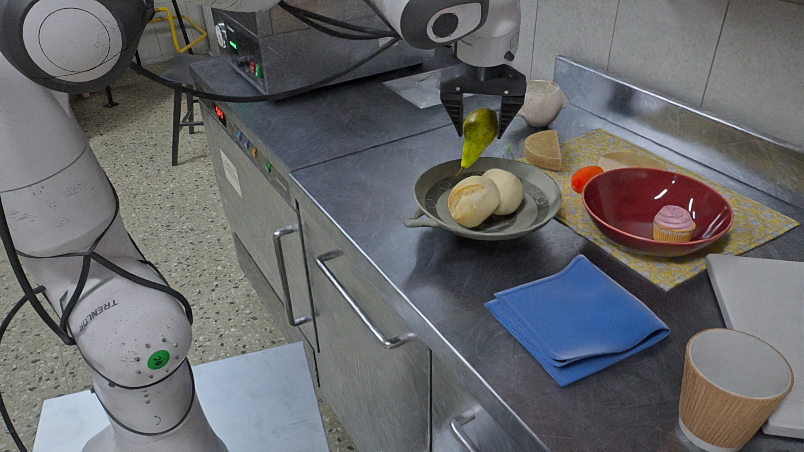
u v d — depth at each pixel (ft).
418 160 4.163
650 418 2.373
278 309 5.979
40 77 1.533
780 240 3.298
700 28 3.848
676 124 4.080
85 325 2.037
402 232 3.462
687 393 2.194
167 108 12.341
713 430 2.155
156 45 14.532
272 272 5.660
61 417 3.216
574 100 4.821
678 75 4.090
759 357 2.218
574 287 2.961
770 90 3.594
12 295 7.608
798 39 3.373
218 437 2.992
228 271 7.883
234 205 6.223
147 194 9.550
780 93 3.550
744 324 2.674
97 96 12.983
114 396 2.325
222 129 5.568
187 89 2.120
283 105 5.012
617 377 2.547
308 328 5.126
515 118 4.675
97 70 1.575
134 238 8.562
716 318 2.818
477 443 2.889
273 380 3.384
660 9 4.049
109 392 2.302
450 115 3.038
